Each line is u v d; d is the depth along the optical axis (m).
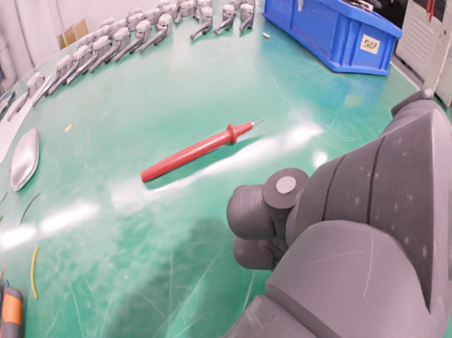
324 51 0.295
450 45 0.205
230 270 0.118
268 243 0.085
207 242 0.129
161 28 0.381
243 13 0.439
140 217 0.140
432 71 0.275
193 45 0.345
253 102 0.223
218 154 0.176
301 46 0.352
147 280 0.113
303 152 0.175
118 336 0.091
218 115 0.209
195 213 0.142
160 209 0.144
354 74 0.294
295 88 0.245
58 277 0.106
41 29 1.339
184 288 0.111
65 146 0.193
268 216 0.067
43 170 0.171
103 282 0.110
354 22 0.230
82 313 0.095
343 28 0.237
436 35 0.251
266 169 0.165
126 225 0.136
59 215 0.138
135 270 0.117
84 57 0.359
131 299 0.105
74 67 0.331
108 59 0.336
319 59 0.317
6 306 0.061
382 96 0.256
